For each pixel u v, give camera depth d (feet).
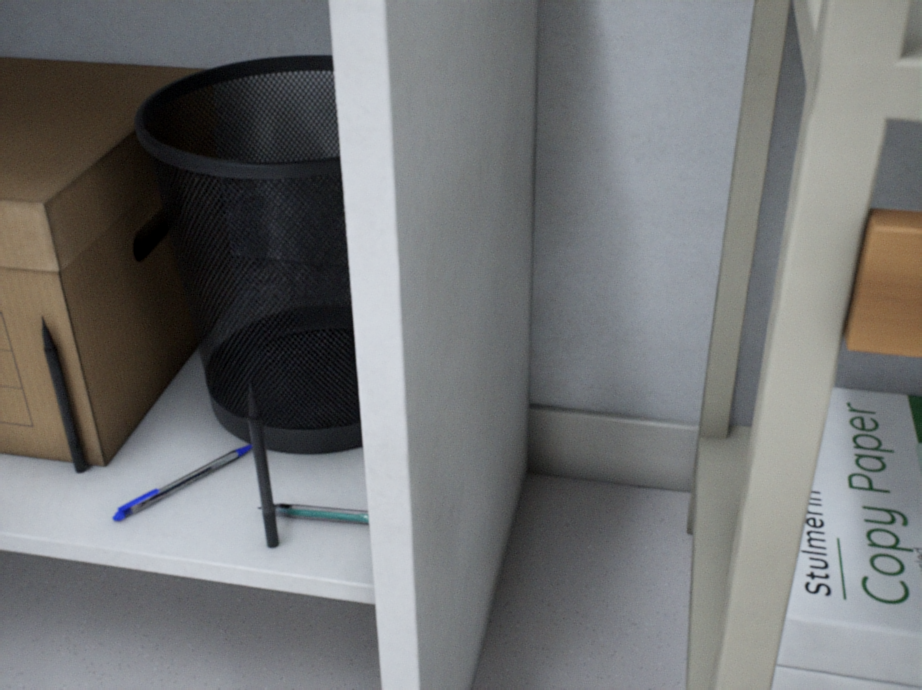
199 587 4.010
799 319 1.577
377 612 2.576
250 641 3.787
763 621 1.898
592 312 4.109
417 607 2.560
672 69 3.563
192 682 3.642
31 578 4.063
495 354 3.354
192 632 3.827
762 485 1.746
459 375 2.792
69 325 2.931
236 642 3.785
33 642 3.801
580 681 3.619
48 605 3.947
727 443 3.909
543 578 4.020
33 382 3.070
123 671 3.686
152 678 3.659
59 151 3.000
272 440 3.211
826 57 1.377
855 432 3.114
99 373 3.097
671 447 4.305
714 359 3.765
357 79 1.876
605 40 3.559
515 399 3.929
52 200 2.754
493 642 3.766
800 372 1.623
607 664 3.678
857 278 1.520
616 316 4.096
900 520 2.803
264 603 3.937
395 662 2.656
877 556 2.694
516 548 4.156
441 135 2.306
